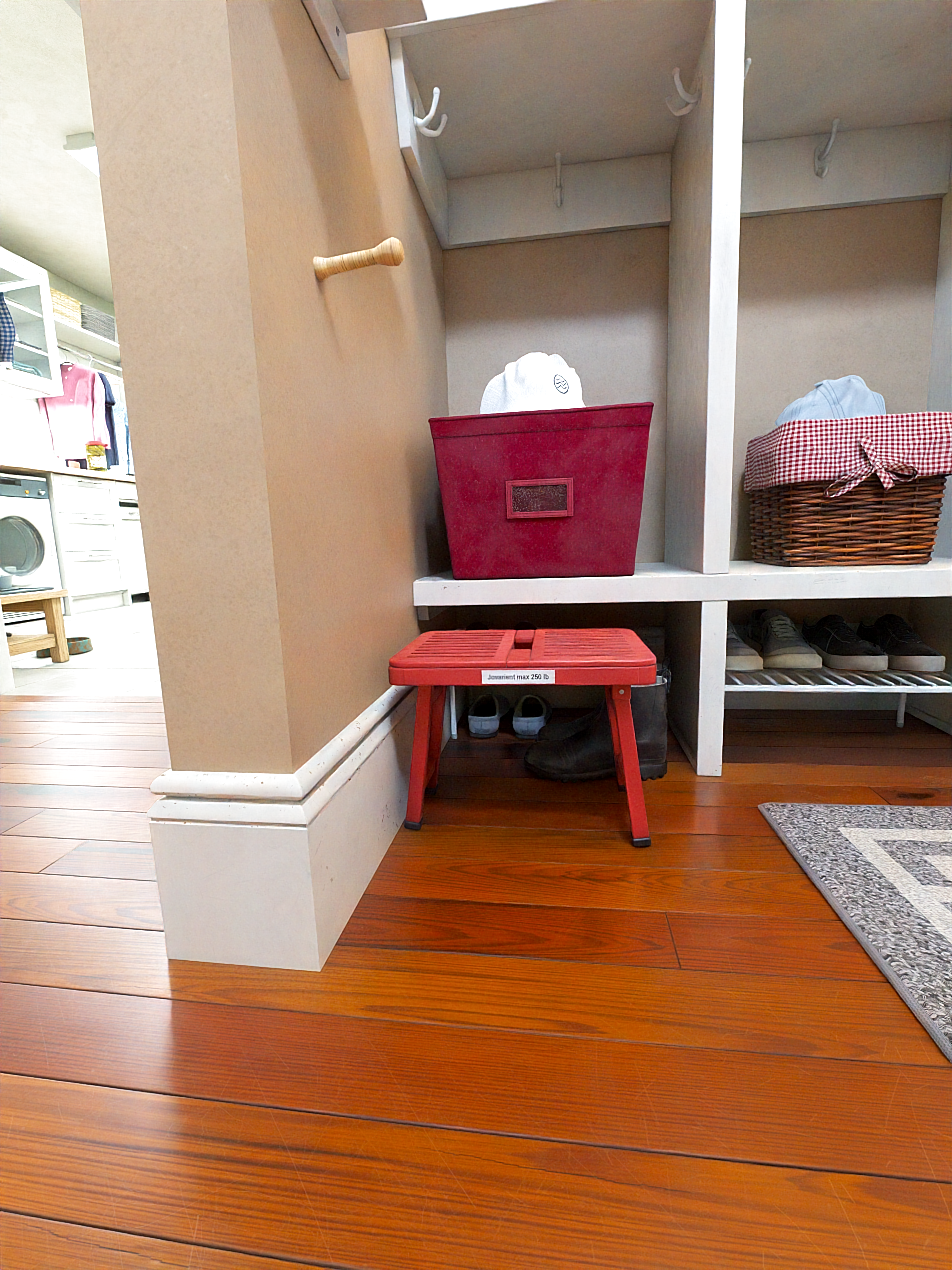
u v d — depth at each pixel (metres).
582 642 0.777
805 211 1.112
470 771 0.984
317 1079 0.425
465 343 1.243
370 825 0.678
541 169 1.149
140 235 0.461
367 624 0.727
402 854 0.730
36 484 3.461
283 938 0.533
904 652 0.980
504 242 1.196
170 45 0.434
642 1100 0.400
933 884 0.612
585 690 1.314
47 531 3.541
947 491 1.079
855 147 1.067
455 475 0.888
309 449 0.563
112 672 1.897
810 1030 0.451
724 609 0.882
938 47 0.879
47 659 2.174
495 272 1.211
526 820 0.807
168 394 0.480
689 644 1.019
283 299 0.512
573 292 1.196
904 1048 0.431
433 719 0.875
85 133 2.837
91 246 3.913
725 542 0.866
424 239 1.057
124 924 0.609
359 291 0.708
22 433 4.006
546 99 0.968
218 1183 0.356
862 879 0.626
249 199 0.456
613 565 0.895
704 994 0.491
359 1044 0.454
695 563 0.966
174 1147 0.378
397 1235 0.326
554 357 0.994
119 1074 0.433
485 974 0.523
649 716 0.899
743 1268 0.304
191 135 0.443
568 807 0.842
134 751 1.139
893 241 1.099
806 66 0.912
